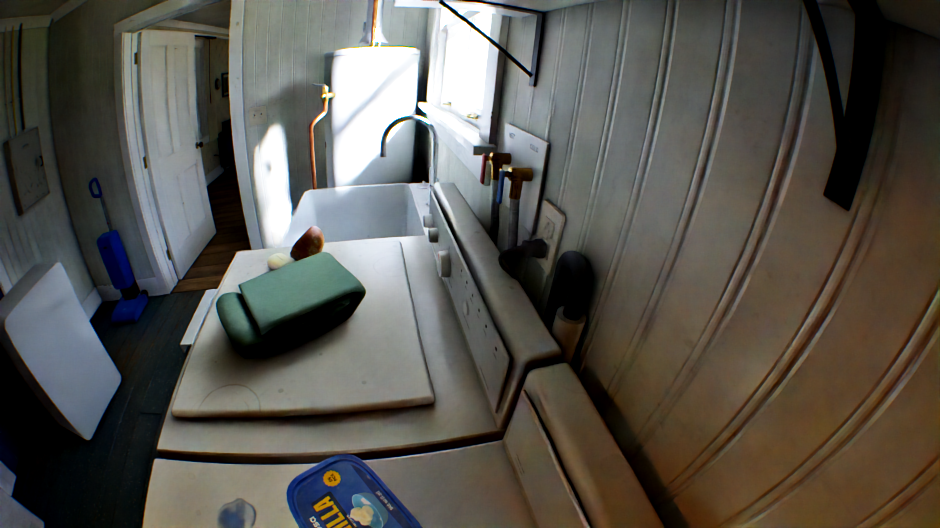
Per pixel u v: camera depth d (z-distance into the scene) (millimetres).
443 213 851
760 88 182
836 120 102
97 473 787
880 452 99
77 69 773
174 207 2018
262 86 1538
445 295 820
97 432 960
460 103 1175
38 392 627
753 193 217
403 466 465
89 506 625
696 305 295
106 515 654
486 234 718
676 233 313
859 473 112
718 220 259
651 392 363
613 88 364
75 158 1117
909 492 62
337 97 1353
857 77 93
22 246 763
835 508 122
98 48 800
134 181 1468
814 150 152
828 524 123
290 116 1710
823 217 157
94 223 1451
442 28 1286
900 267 98
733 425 246
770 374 211
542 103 543
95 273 1637
